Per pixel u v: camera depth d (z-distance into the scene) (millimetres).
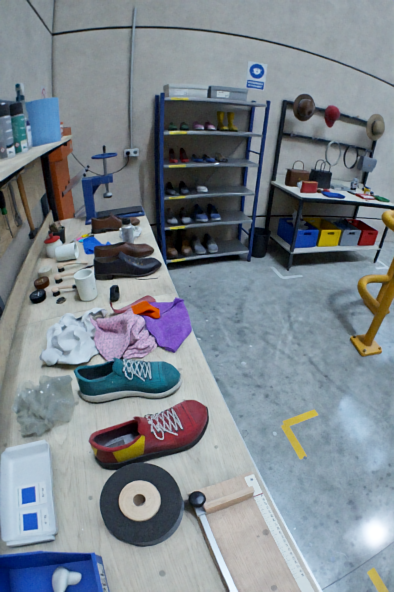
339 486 1506
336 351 2319
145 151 2259
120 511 481
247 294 2757
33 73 971
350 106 2620
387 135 3054
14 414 627
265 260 3322
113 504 487
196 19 1497
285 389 1980
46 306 961
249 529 523
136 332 815
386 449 1702
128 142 2129
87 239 1377
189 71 1861
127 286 1099
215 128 2364
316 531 1312
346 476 1553
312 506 1412
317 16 1716
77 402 694
